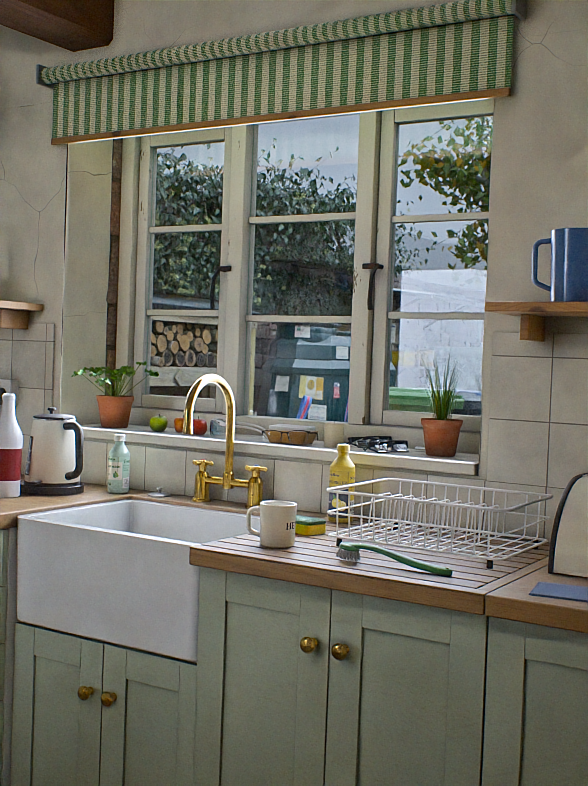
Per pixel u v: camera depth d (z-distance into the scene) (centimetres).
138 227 343.2
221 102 288.8
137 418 340.9
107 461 313.7
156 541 232.4
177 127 296.3
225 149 324.1
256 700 216.9
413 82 257.5
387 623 199.6
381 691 201.3
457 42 251.2
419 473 260.0
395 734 199.8
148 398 341.5
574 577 202.7
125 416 323.6
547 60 241.4
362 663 203.5
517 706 185.9
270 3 282.1
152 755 237.2
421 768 196.9
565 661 181.2
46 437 290.3
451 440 265.5
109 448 313.2
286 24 279.4
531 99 243.7
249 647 217.8
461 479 252.8
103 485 314.6
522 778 186.3
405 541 224.4
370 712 202.6
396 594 194.4
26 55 332.1
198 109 293.0
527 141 244.2
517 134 245.6
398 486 261.8
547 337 241.1
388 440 276.5
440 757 194.8
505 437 246.7
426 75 255.7
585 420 236.5
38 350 328.8
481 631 189.4
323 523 242.2
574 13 238.0
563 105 239.5
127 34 309.2
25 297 333.1
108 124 311.0
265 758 215.9
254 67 282.8
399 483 261.7
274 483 281.7
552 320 241.4
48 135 326.7
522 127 244.9
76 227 327.4
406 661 198.4
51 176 326.1
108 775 243.3
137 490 306.2
